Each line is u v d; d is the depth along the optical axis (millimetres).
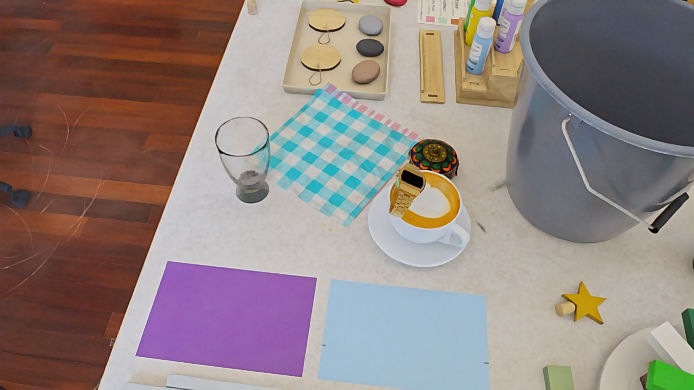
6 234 1742
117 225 1776
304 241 759
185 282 714
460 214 771
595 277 734
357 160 850
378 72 959
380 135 884
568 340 678
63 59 2286
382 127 895
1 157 1943
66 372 1474
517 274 735
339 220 780
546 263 746
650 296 718
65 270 1668
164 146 1994
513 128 711
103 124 2055
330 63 979
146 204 1831
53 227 1764
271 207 793
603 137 554
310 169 836
